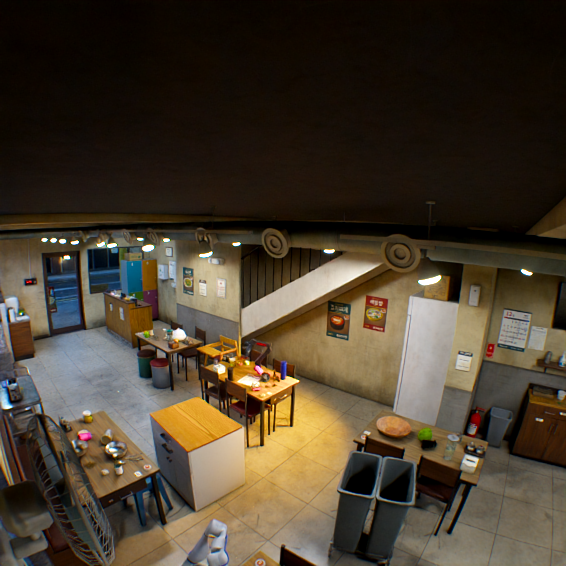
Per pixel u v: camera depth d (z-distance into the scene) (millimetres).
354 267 3860
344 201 1485
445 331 3474
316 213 2599
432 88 263
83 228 5791
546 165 437
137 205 1878
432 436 2806
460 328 2949
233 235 2881
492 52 178
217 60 237
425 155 521
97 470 2135
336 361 5255
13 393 2649
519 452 3145
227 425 2903
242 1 157
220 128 437
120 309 6779
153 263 8492
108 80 253
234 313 5292
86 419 2732
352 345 5027
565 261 1330
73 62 206
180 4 155
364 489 2434
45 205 1506
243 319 5232
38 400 2748
